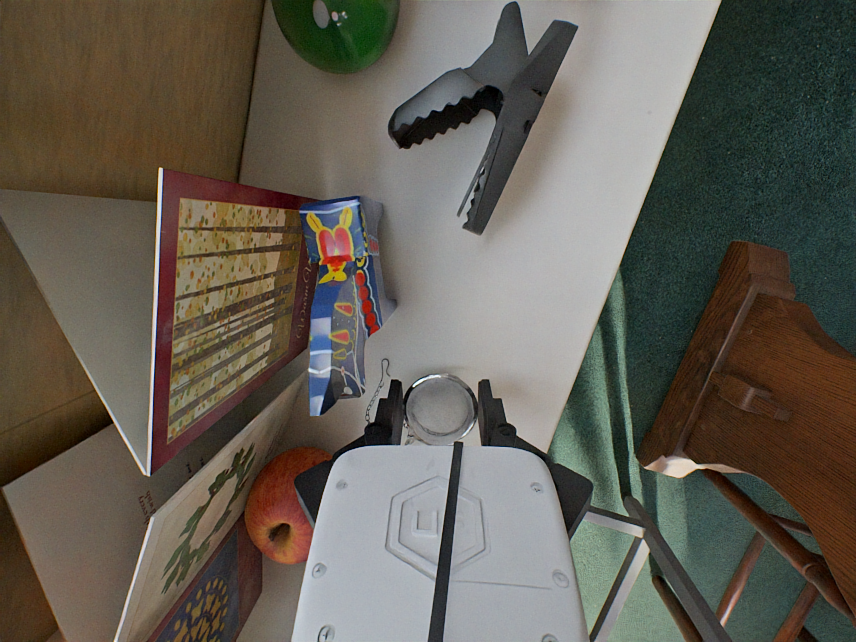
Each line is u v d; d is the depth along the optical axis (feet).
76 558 0.540
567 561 0.437
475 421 0.825
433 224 0.830
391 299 0.801
